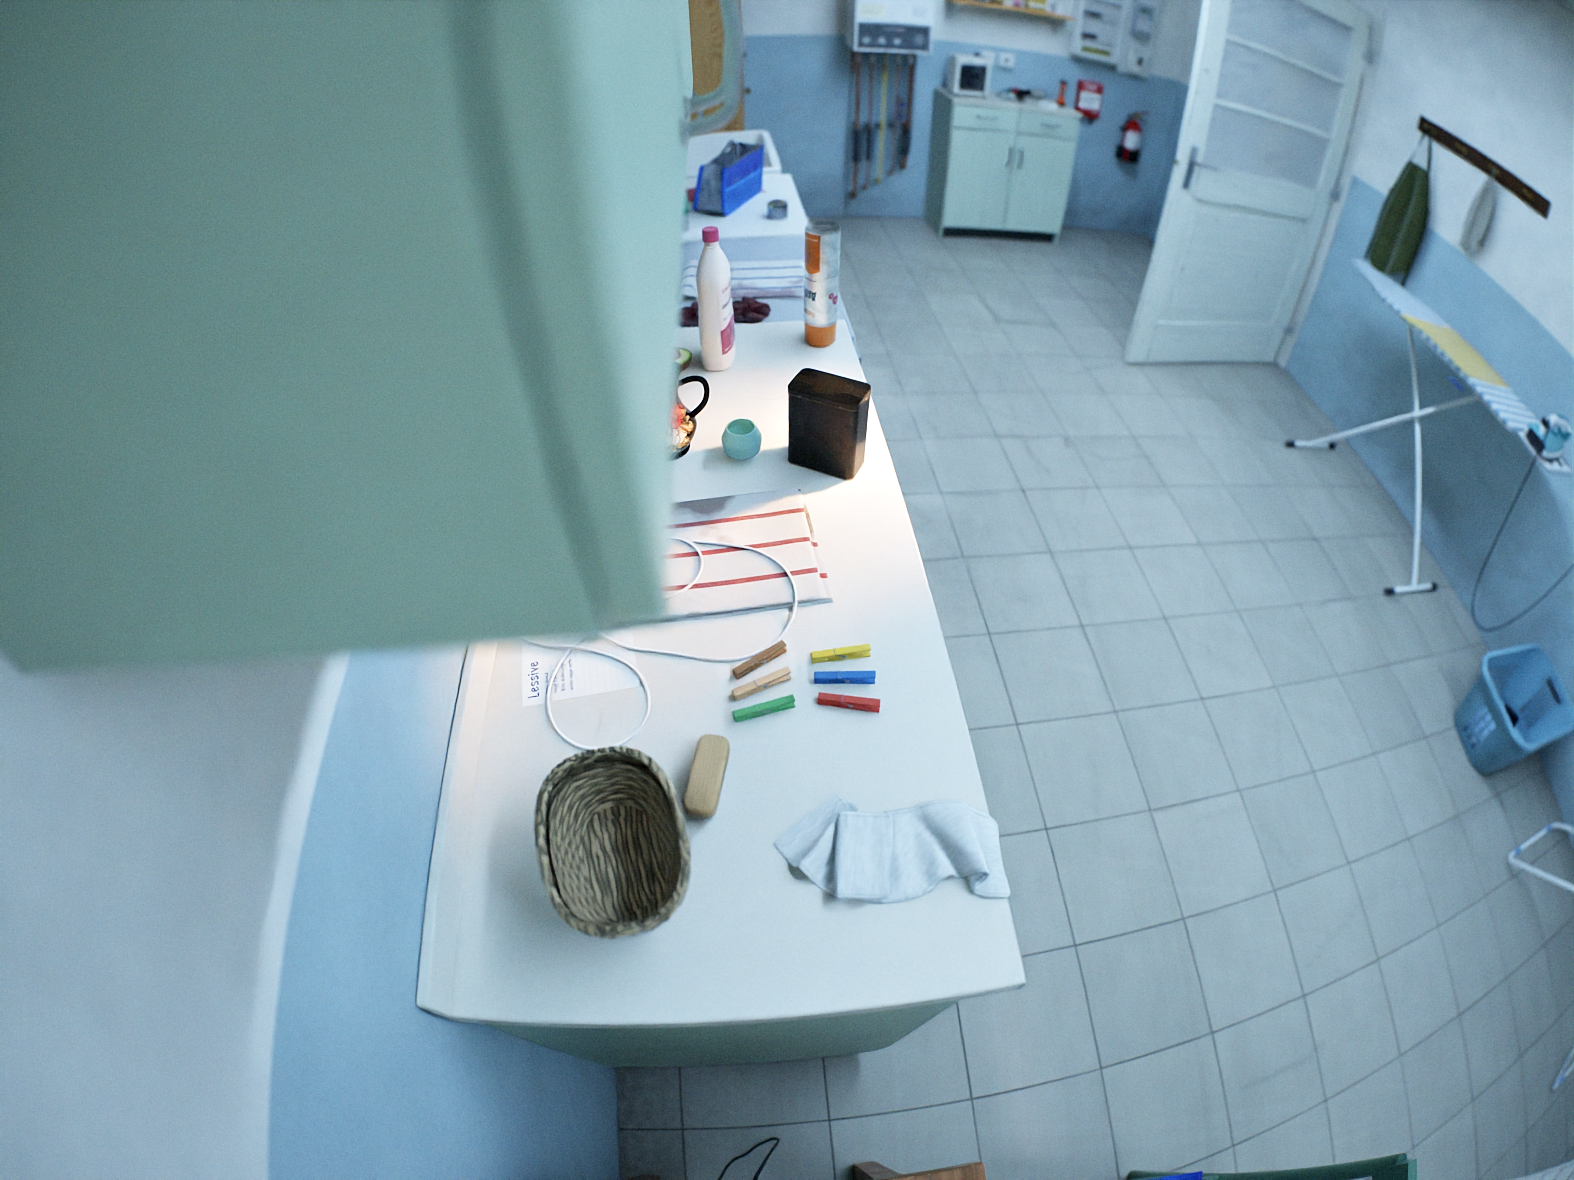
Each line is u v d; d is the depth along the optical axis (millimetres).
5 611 175
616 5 134
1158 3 2852
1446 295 1853
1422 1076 1032
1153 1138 1131
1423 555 2218
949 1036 1343
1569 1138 587
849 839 720
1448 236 1733
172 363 124
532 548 183
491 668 884
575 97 102
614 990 640
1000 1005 1379
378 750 593
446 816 697
